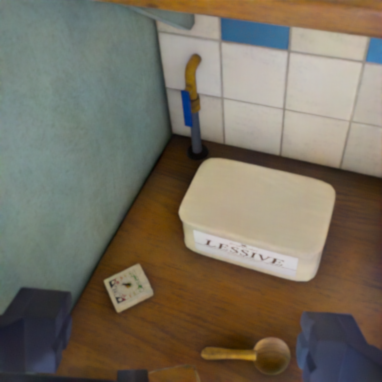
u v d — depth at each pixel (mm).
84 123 585
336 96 682
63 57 516
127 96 677
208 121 812
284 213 647
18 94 461
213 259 689
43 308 131
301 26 378
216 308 639
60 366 603
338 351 130
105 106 625
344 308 625
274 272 659
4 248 493
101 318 641
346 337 131
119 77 643
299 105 718
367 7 351
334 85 670
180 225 733
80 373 595
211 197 674
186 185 786
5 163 465
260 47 672
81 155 595
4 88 441
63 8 498
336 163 776
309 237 619
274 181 685
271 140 792
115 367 597
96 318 642
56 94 519
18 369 129
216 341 609
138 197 776
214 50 701
